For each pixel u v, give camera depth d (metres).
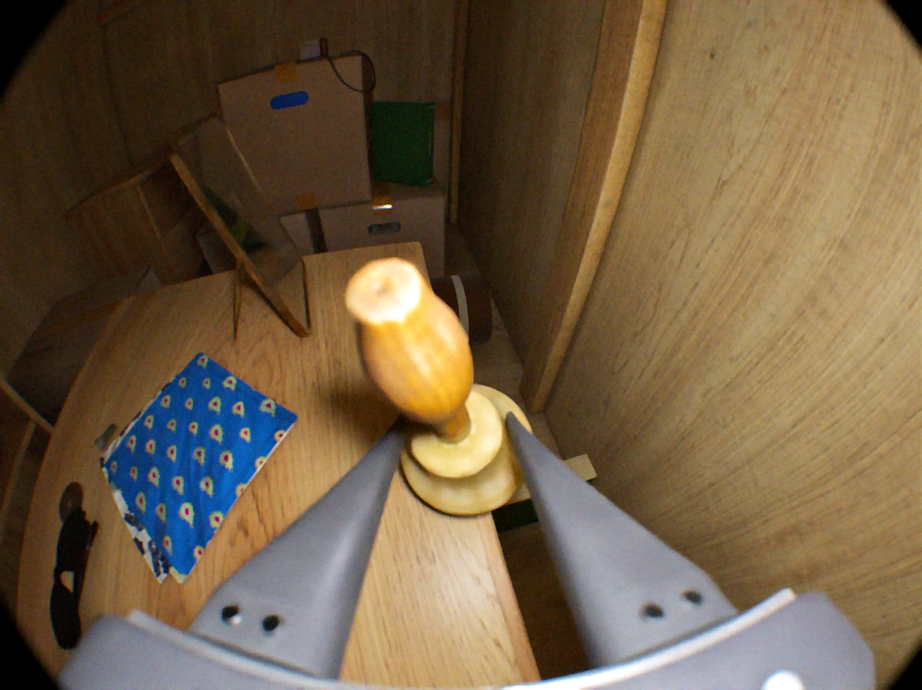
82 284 0.583
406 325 0.053
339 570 0.054
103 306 0.433
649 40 0.225
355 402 0.271
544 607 0.476
